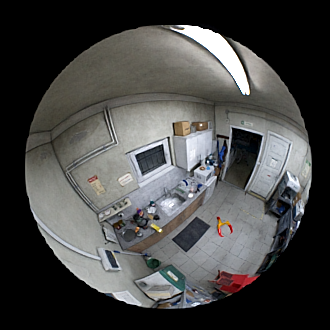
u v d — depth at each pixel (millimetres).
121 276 298
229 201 2275
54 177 358
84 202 845
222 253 1067
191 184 2031
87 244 364
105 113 739
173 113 1363
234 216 1800
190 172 2319
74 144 622
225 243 1266
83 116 576
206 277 624
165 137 1450
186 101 1423
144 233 1209
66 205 419
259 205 1668
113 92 535
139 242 1082
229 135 2178
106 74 221
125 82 435
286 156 763
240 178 2948
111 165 1046
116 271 334
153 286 277
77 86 146
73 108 344
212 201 2464
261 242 692
